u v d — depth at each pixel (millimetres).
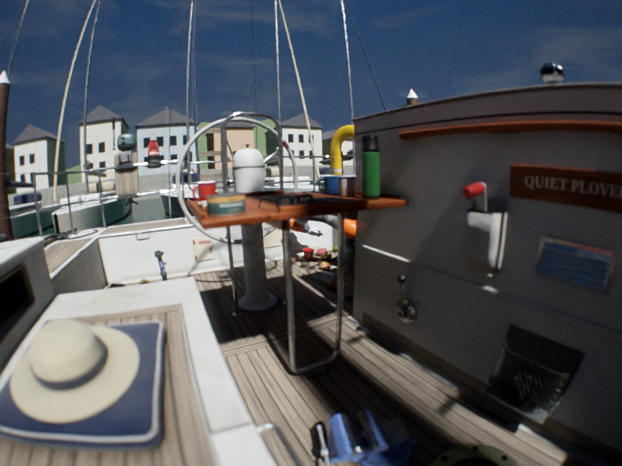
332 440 563
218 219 710
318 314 1545
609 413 228
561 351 457
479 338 754
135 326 573
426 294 990
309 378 1005
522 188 590
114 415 295
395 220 1120
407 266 1079
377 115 1121
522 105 540
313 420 777
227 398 429
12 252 526
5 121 2907
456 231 842
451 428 628
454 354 854
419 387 867
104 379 361
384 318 1236
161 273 1756
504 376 636
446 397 777
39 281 680
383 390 888
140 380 392
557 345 474
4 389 244
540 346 529
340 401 860
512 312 641
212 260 2440
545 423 437
